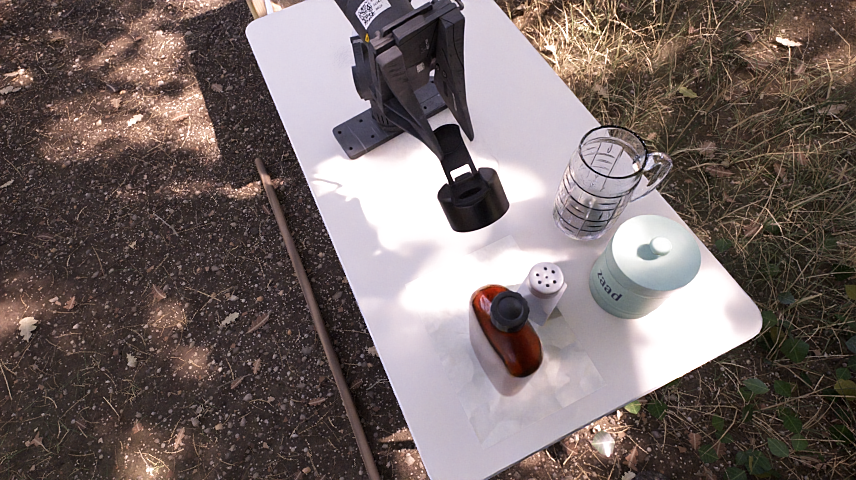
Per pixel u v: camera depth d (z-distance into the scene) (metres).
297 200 1.510
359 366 1.249
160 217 1.531
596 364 0.541
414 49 0.396
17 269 1.486
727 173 1.280
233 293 1.382
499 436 0.515
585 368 0.539
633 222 0.497
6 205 1.614
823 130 1.222
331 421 1.191
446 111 0.735
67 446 1.223
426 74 0.452
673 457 1.084
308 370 1.257
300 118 0.757
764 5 1.278
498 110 0.726
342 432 1.171
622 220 0.620
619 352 0.544
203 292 1.391
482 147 0.696
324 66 0.806
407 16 0.372
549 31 1.579
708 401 1.125
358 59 0.594
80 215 1.565
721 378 1.140
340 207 0.672
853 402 1.071
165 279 1.424
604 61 1.474
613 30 1.477
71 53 1.951
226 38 1.907
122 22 2.015
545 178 0.661
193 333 1.335
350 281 0.617
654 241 0.467
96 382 1.296
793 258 1.165
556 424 0.516
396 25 0.372
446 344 0.566
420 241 0.635
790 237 1.206
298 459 1.157
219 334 1.328
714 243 1.247
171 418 1.232
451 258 0.619
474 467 0.504
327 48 0.826
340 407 1.205
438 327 0.577
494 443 0.512
